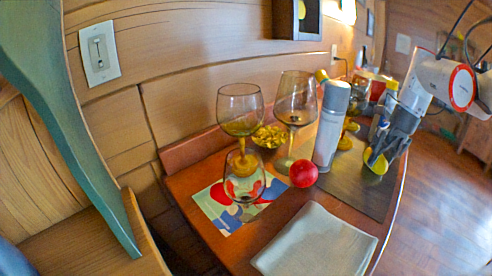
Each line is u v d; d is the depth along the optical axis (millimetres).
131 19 234
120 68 262
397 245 802
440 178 1191
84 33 179
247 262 236
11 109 96
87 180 168
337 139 353
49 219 192
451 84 124
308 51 651
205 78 404
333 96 304
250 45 451
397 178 350
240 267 228
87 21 175
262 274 216
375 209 288
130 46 258
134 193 375
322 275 198
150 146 371
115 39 231
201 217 313
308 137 540
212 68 406
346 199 325
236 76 465
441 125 1930
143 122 339
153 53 296
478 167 1010
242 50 441
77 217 244
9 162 100
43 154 176
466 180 972
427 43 1658
